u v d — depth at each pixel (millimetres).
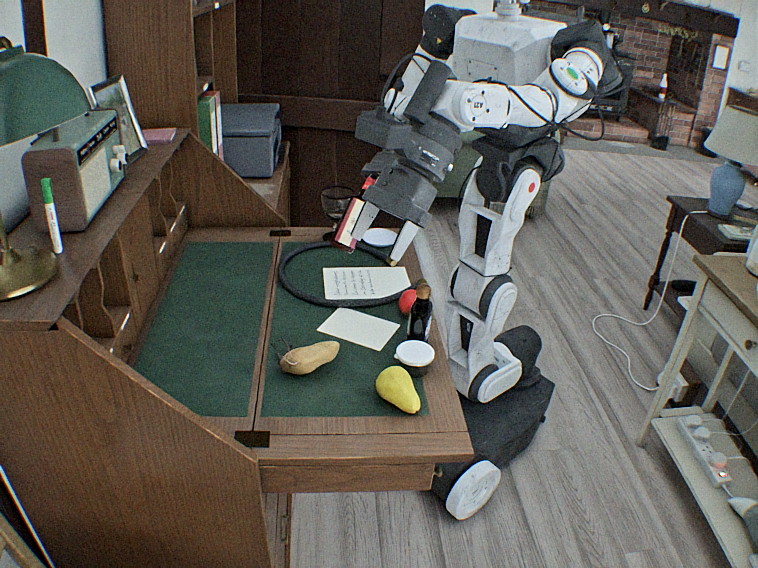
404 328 1261
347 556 1591
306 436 970
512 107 852
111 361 772
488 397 1835
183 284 1371
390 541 1644
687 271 3243
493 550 1623
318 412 1022
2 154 944
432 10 1397
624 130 5641
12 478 895
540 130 1022
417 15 2088
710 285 1584
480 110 819
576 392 2265
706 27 5077
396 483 979
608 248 3438
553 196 4138
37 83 600
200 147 1522
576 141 5518
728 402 1944
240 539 1009
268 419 1000
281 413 1014
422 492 1812
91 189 961
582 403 2208
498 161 1433
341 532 1664
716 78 5406
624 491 1818
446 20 1376
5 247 775
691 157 5492
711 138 2220
